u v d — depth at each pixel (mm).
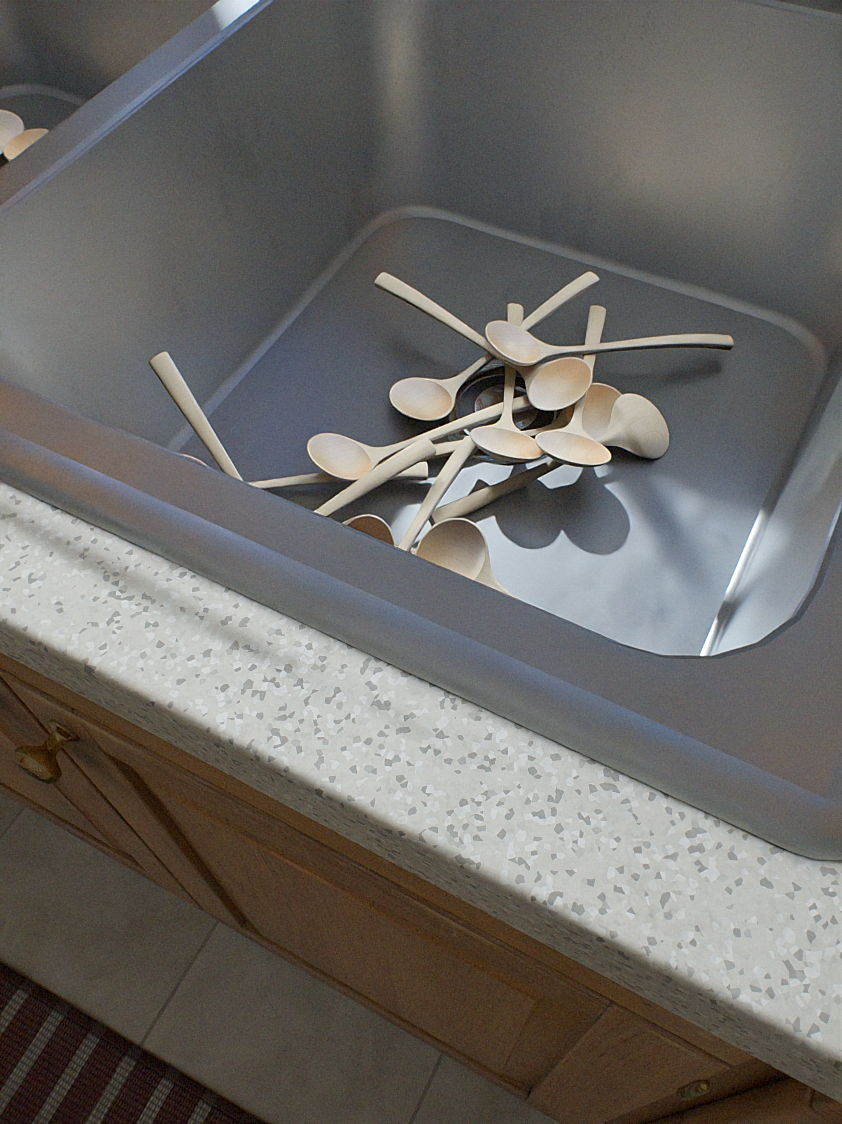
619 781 265
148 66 481
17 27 780
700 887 248
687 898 246
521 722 274
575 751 270
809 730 269
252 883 694
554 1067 668
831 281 596
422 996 713
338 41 591
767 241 605
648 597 515
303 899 636
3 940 1111
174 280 532
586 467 532
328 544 309
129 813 719
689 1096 484
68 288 464
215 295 570
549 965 433
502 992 545
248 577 301
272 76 546
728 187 591
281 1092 1017
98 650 291
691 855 253
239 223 566
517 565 528
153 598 302
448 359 622
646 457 565
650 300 651
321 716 277
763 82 538
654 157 601
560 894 247
